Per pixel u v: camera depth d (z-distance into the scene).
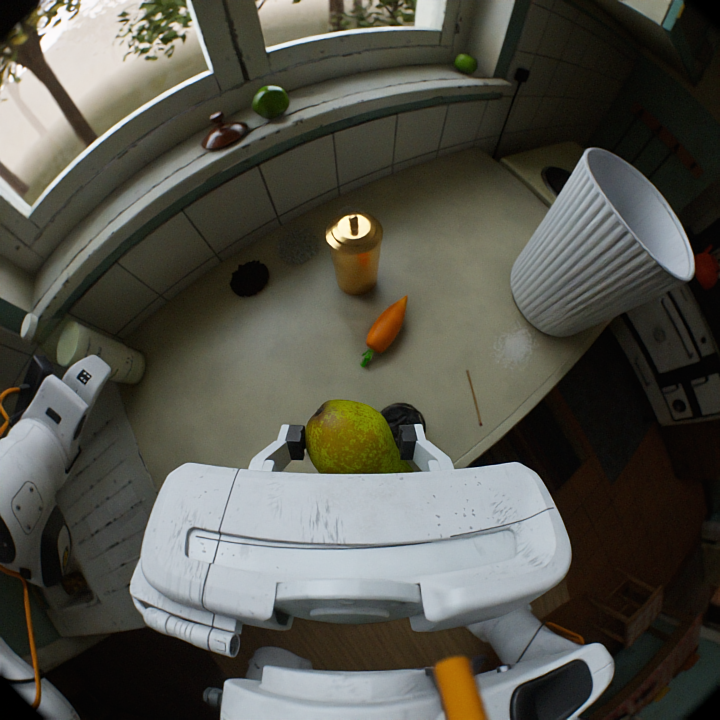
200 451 0.425
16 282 0.216
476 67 0.372
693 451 0.939
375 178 0.575
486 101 0.471
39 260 0.260
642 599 0.743
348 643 0.456
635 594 0.829
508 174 0.600
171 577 0.070
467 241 0.532
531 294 0.427
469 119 0.516
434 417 0.444
